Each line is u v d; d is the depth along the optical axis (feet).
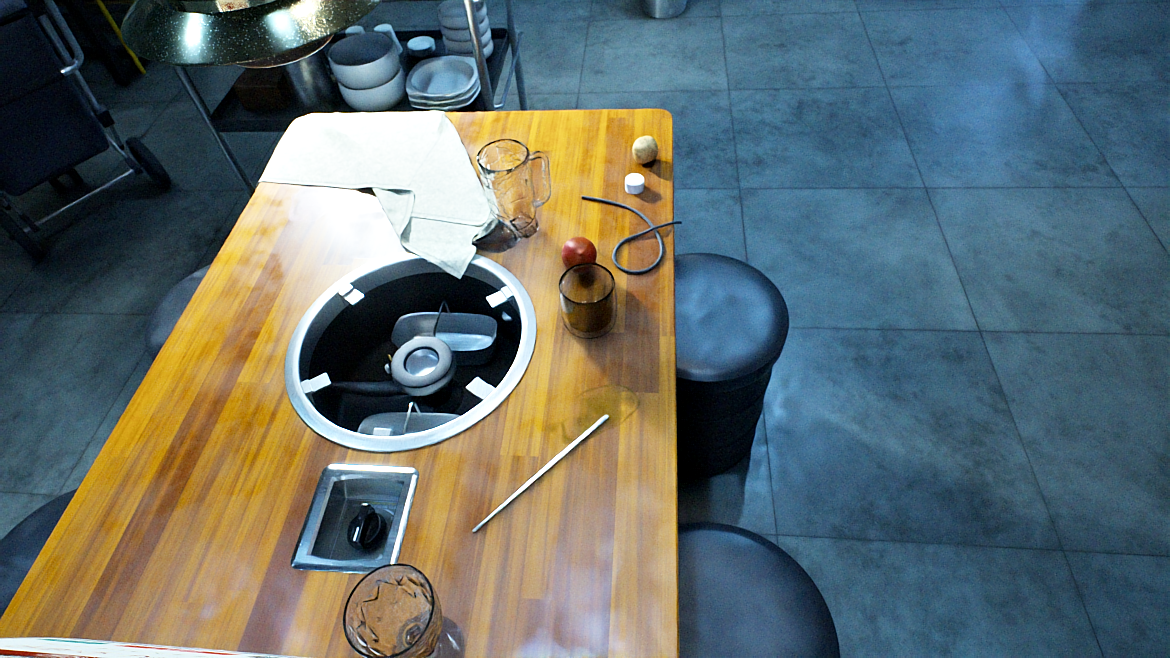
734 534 3.481
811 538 4.875
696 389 4.216
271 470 2.908
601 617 2.416
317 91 5.602
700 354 4.219
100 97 9.772
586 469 2.795
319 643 2.435
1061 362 5.657
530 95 8.916
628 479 2.751
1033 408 5.404
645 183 3.944
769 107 8.322
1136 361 5.607
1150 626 4.342
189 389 3.228
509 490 2.761
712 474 5.220
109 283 7.206
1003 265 6.390
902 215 6.927
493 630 2.417
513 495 2.735
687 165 7.721
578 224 3.762
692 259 4.756
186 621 2.523
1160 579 4.517
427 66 5.801
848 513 4.972
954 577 4.628
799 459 5.279
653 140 3.956
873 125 7.928
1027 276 6.281
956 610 4.493
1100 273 6.236
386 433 2.972
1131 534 4.719
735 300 4.481
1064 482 4.995
